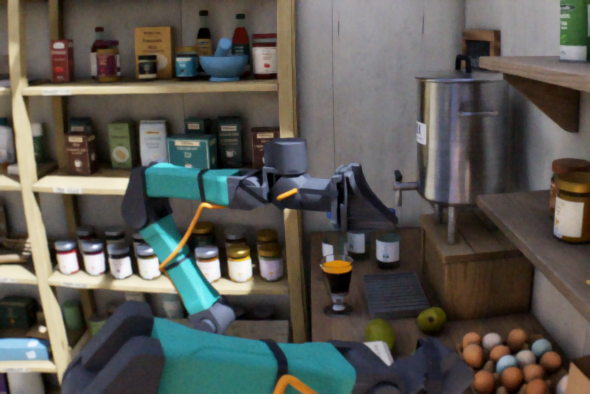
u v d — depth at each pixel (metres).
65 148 1.542
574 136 1.058
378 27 1.822
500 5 1.488
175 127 1.761
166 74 1.670
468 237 1.316
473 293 1.226
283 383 0.393
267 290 1.517
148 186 0.933
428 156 1.276
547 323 1.153
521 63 0.859
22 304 1.656
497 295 1.235
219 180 0.902
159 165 0.965
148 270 1.504
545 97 1.022
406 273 1.470
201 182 0.916
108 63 1.529
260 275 1.609
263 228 1.832
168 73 1.671
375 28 1.821
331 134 1.834
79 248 1.617
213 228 1.690
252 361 0.396
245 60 1.574
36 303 1.738
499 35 1.495
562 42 0.903
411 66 1.848
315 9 1.789
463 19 1.857
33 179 1.413
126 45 1.714
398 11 1.826
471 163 1.232
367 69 1.830
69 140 1.540
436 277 1.338
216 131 1.781
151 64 1.573
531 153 1.286
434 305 1.315
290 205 0.888
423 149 1.291
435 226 1.401
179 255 0.954
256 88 1.462
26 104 1.398
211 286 0.983
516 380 0.907
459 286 1.219
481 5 1.661
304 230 1.851
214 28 1.750
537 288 1.225
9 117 1.670
